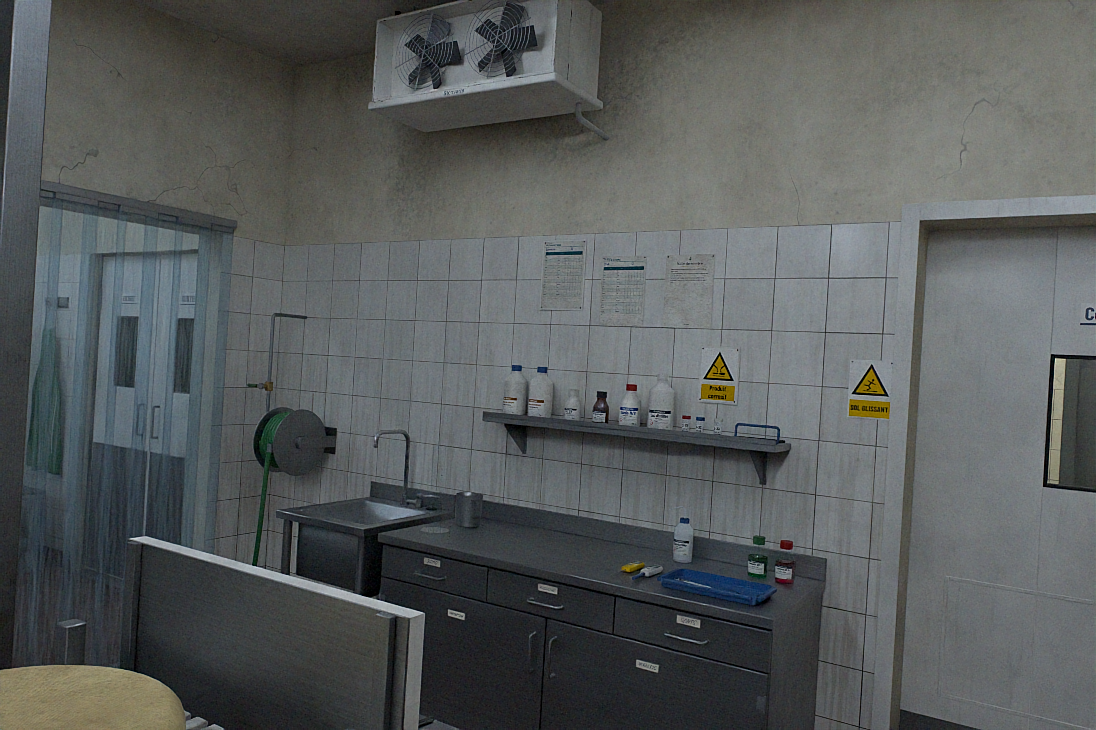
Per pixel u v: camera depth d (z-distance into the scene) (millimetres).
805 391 3092
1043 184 2704
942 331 3053
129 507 5521
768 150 3196
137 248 5430
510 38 3282
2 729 858
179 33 4065
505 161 3863
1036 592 2867
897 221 2939
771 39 3204
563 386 3656
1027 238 2917
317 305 4506
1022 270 2923
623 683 2767
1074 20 2672
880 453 2944
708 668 2611
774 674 2560
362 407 4302
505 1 3260
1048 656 2844
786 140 3160
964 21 2844
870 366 2969
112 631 4605
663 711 2688
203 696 1176
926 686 3044
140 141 3925
